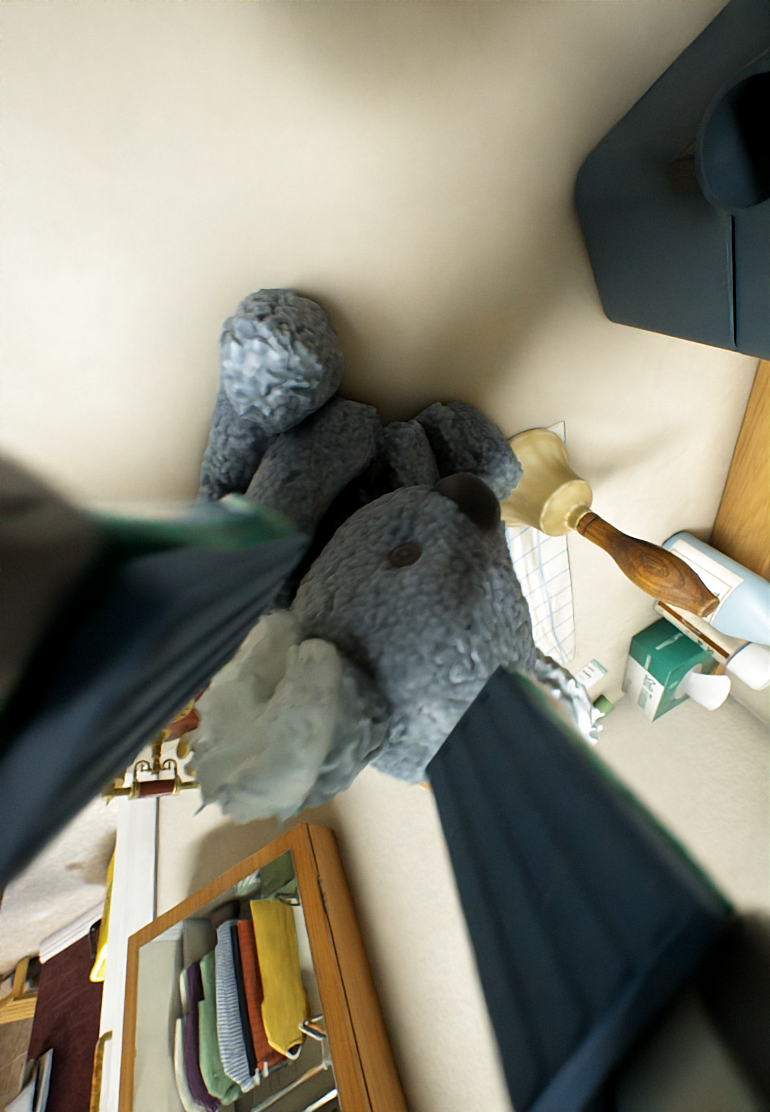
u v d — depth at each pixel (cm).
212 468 20.7
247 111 15.2
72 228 15.1
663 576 21.7
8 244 14.7
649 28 18.8
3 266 15.0
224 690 10.8
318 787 9.4
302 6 14.3
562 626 50.5
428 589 12.0
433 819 80.0
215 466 20.7
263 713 9.9
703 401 36.4
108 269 16.2
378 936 71.9
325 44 15.0
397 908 73.4
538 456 29.1
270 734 9.1
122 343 17.7
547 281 23.9
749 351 20.2
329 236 18.4
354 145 17.0
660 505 43.8
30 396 17.5
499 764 5.6
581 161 20.9
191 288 17.5
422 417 24.1
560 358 27.4
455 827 5.7
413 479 21.5
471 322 23.5
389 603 12.1
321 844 77.8
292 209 17.4
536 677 13.9
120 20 13.0
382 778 88.2
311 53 15.0
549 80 18.4
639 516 43.3
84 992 196.8
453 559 12.7
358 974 65.7
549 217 21.8
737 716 72.9
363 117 16.6
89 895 210.5
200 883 88.4
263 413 16.2
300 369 15.3
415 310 21.8
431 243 20.3
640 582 22.9
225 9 13.7
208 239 16.8
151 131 14.6
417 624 11.7
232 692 10.7
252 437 19.5
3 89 12.9
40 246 15.1
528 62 17.7
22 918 197.9
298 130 16.1
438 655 11.3
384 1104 55.1
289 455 18.1
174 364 18.9
